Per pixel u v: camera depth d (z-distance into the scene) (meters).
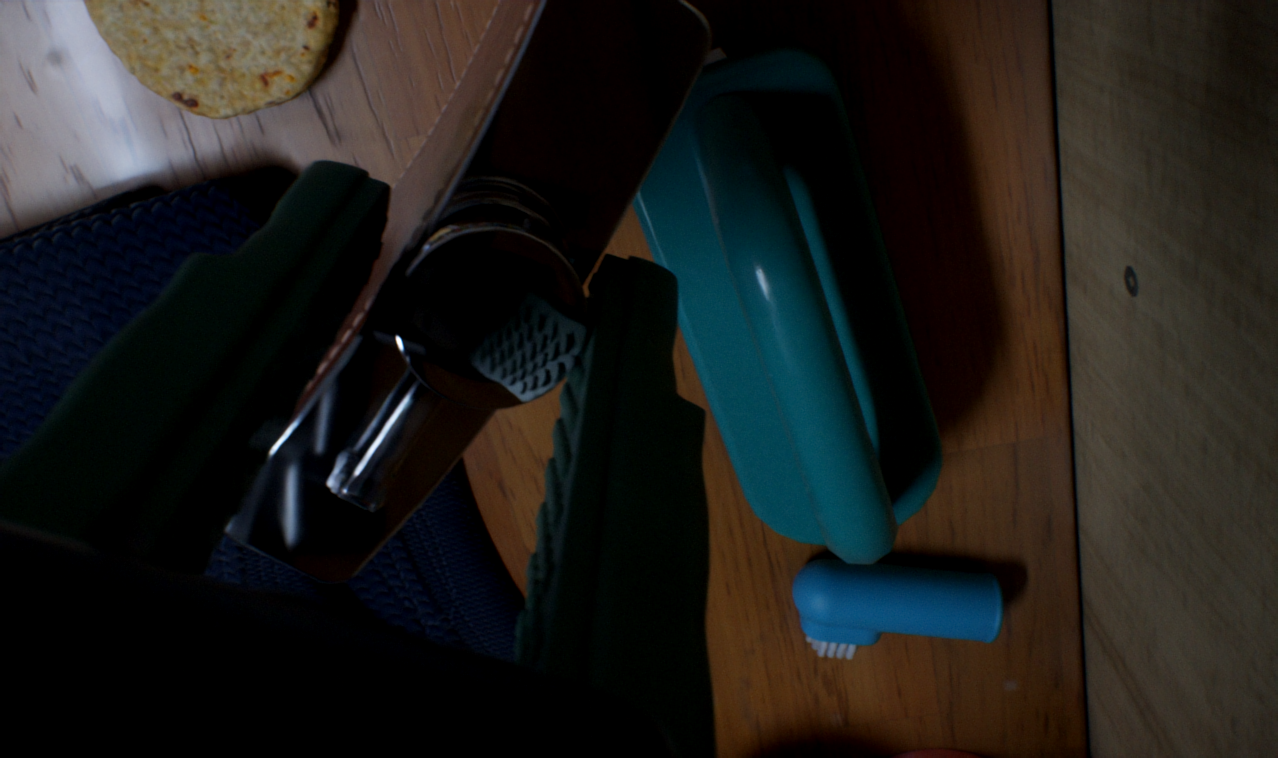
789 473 0.314
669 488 0.106
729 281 0.289
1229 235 0.220
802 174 0.275
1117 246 0.283
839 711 0.404
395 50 0.306
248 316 0.108
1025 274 0.326
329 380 0.144
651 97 0.135
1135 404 0.292
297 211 0.130
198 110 0.305
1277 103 0.192
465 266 0.125
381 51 0.306
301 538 0.152
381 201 0.143
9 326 0.310
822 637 0.366
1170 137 0.239
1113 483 0.324
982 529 0.366
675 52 0.134
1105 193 0.285
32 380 0.318
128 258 0.303
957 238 0.322
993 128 0.308
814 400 0.250
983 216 0.319
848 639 0.365
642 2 0.131
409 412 0.140
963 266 0.326
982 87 0.303
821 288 0.244
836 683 0.398
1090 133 0.287
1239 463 0.236
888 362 0.297
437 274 0.125
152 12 0.293
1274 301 0.207
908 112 0.307
